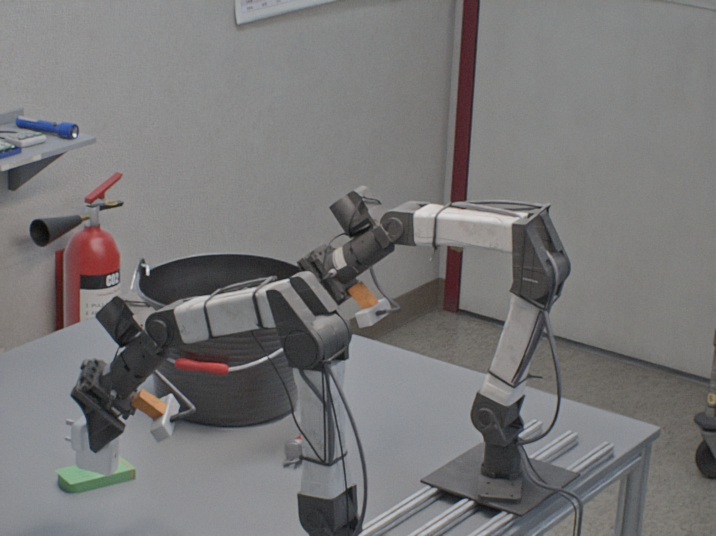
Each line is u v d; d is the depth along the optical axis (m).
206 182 4.896
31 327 4.455
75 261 4.370
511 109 5.713
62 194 4.438
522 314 2.970
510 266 5.861
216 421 3.294
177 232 4.843
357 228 3.090
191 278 3.483
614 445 3.303
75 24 4.335
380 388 3.501
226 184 4.970
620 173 5.547
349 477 2.697
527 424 3.324
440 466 3.192
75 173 4.459
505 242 2.944
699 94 5.329
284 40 5.035
